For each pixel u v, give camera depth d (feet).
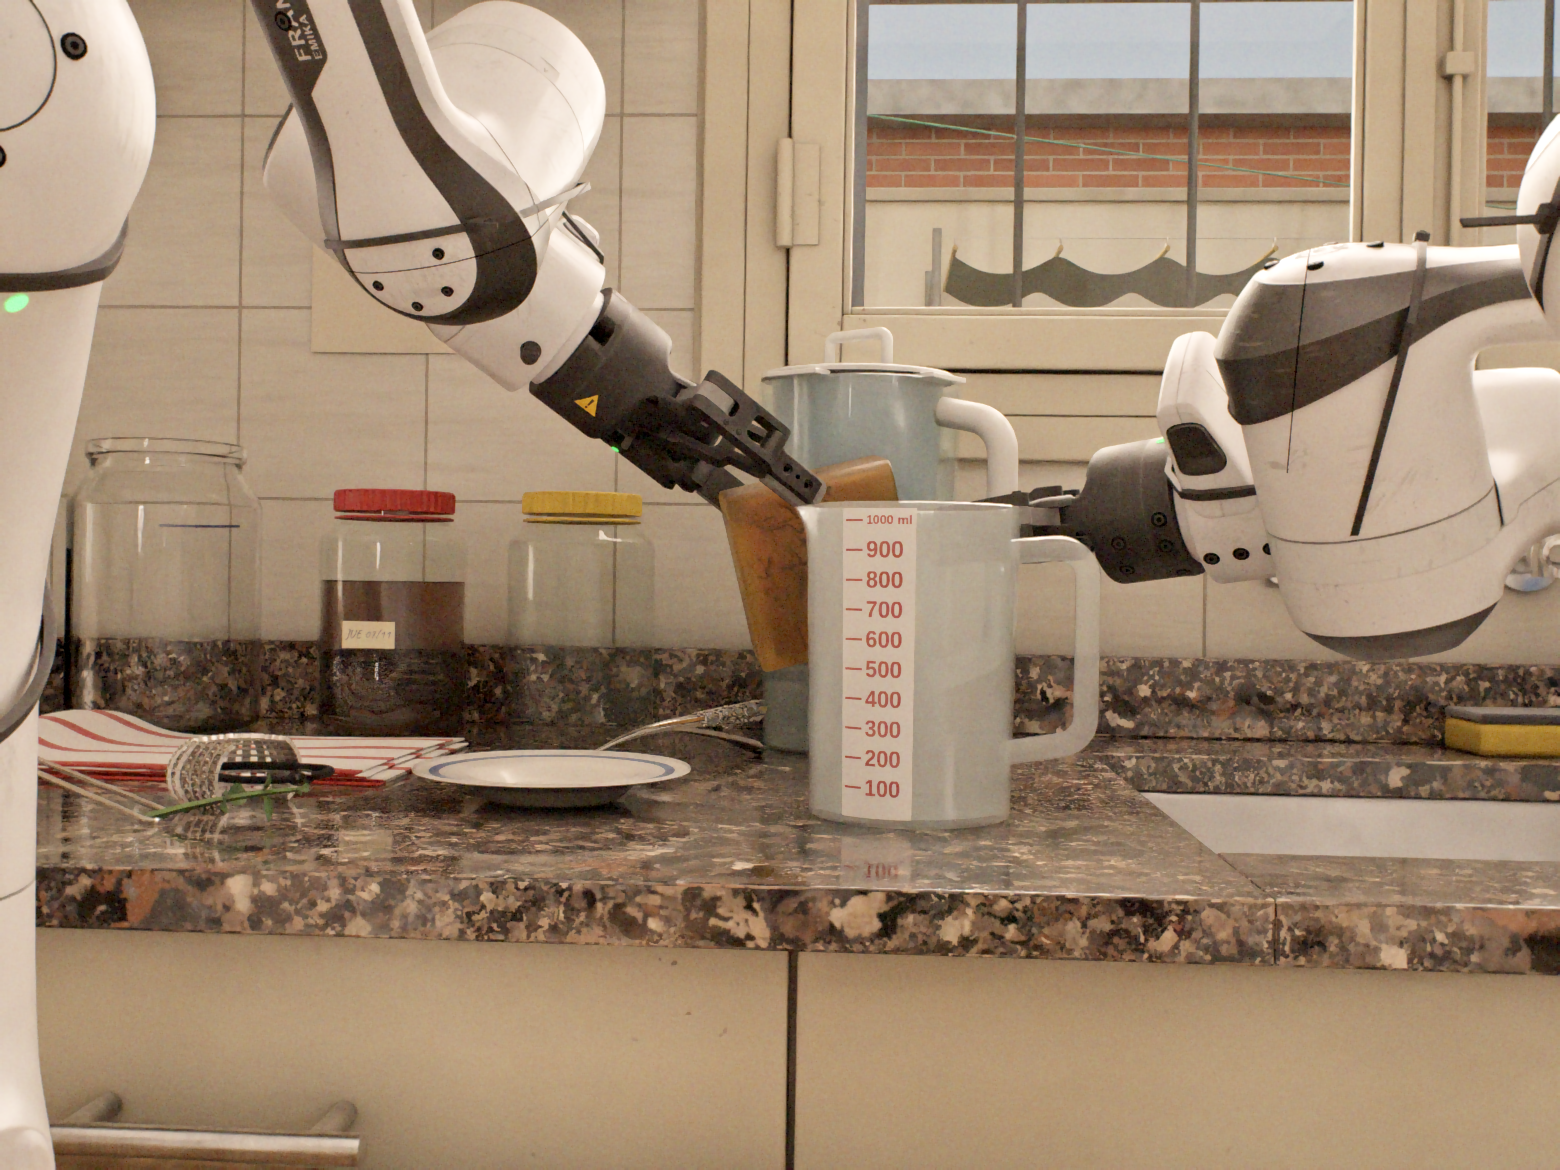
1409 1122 1.894
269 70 3.903
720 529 3.835
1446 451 2.033
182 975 1.992
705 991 1.949
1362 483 2.045
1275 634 3.750
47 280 1.107
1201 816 3.328
